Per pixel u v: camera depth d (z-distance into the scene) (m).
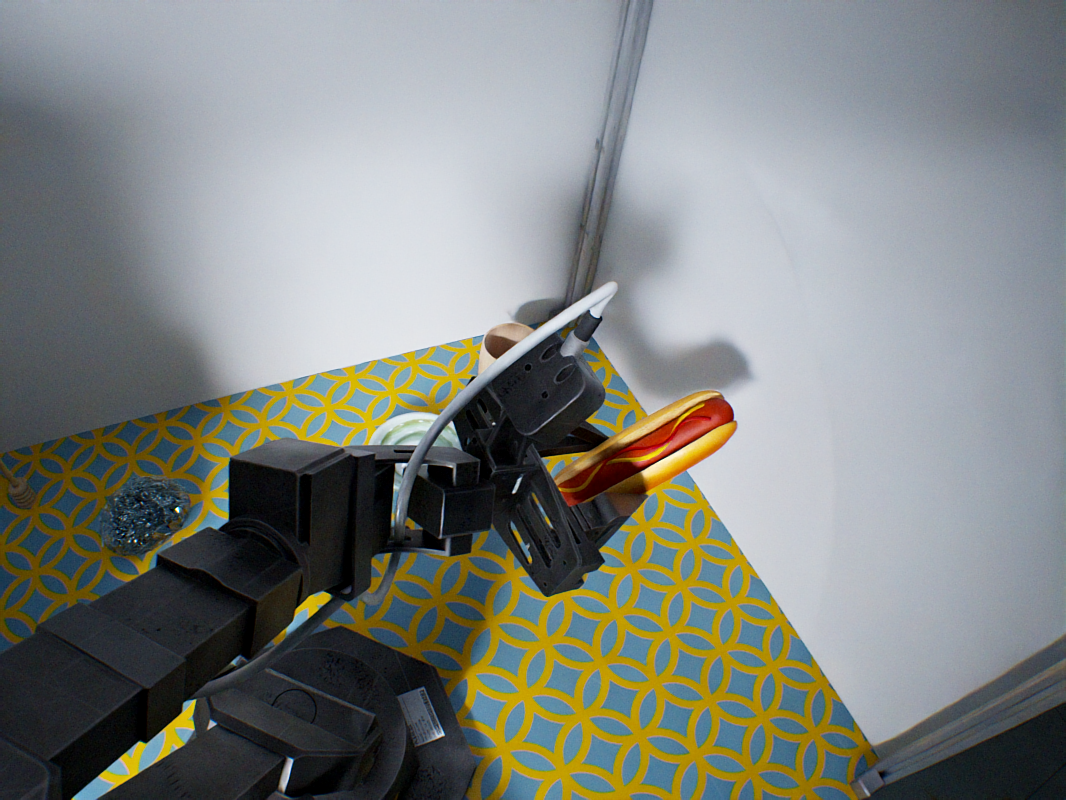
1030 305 0.319
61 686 0.154
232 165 0.509
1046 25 0.269
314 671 0.428
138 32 0.403
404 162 0.580
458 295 0.724
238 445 0.641
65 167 0.443
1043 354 0.318
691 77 0.526
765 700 0.529
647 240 0.650
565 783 0.470
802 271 0.475
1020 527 0.351
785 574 0.574
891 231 0.394
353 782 0.326
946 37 0.319
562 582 0.389
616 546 0.618
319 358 0.701
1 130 0.401
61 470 0.589
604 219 0.706
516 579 0.584
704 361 0.615
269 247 0.580
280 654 0.292
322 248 0.607
